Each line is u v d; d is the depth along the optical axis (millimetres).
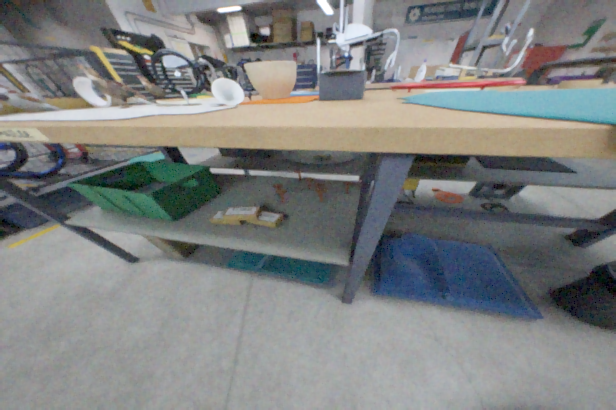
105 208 802
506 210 1335
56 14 3313
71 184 691
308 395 575
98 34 3421
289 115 286
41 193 1306
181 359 664
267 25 4972
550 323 719
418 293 776
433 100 373
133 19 3408
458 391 571
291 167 1180
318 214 738
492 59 4631
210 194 864
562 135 168
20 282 965
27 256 1121
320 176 1961
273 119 256
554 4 3768
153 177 979
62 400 585
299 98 610
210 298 854
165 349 691
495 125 174
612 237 1086
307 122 225
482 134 180
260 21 4954
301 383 599
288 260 967
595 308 666
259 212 701
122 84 582
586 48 3014
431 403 552
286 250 581
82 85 591
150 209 697
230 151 1374
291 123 223
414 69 3792
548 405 540
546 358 630
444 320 741
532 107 237
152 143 276
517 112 210
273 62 528
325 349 674
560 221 950
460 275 831
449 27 4375
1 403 584
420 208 1114
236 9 4466
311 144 225
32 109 481
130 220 749
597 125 159
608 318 652
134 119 313
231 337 717
